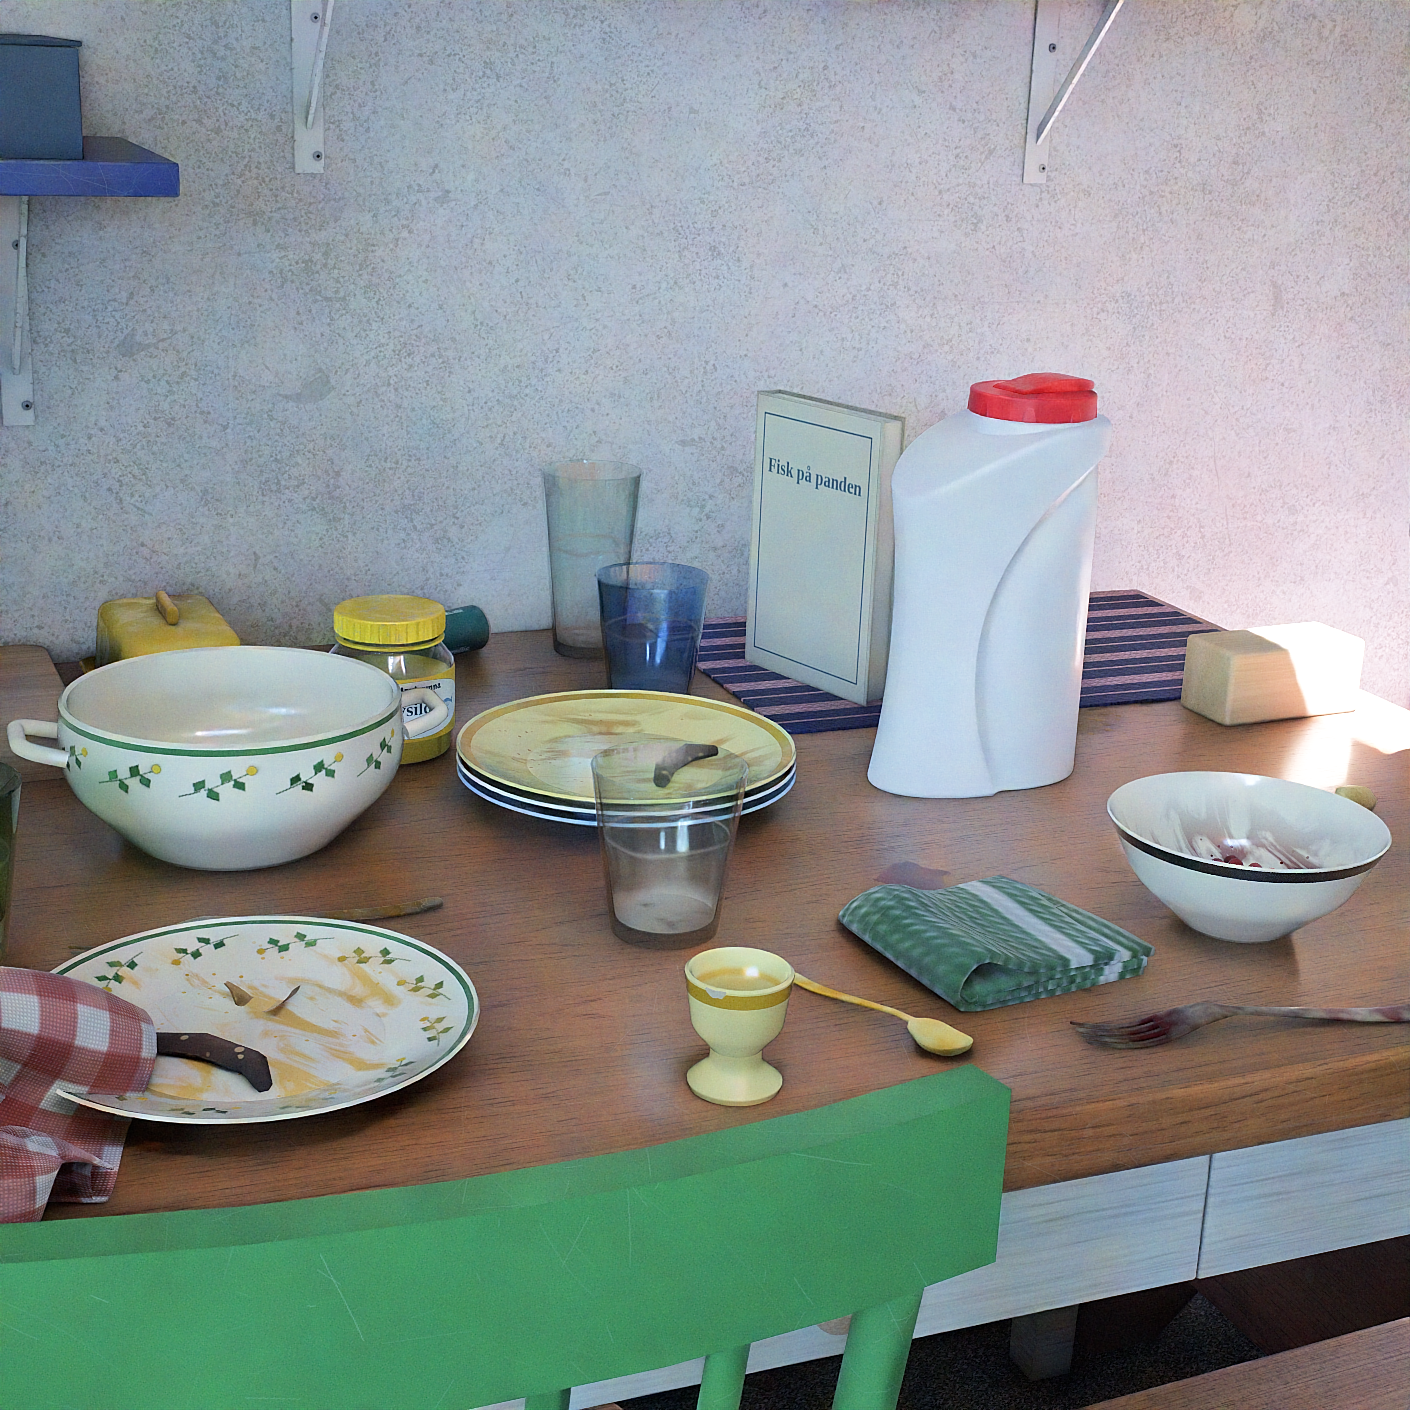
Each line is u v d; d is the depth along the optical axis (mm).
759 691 1512
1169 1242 1035
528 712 1355
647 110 1591
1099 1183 1006
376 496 1601
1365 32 1806
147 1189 844
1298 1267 1714
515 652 1593
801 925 1121
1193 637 1504
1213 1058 991
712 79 1602
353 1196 654
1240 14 1756
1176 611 1776
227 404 1538
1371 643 2009
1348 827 1158
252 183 1499
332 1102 885
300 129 1497
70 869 1156
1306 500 1930
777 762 1279
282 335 1539
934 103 1676
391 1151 880
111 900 1118
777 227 1658
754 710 1474
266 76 1481
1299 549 1944
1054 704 1331
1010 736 1322
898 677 1315
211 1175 856
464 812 1263
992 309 1751
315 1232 634
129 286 1488
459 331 1587
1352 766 1411
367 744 1151
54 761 1134
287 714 1287
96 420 1507
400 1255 643
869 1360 764
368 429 1583
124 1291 623
